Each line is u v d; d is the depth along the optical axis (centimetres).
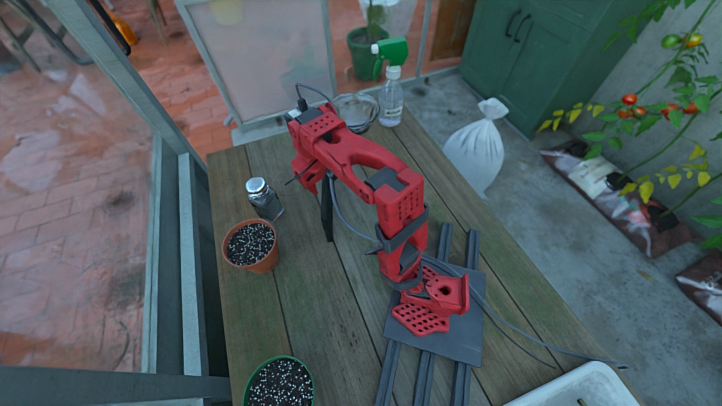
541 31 141.7
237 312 46.0
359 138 31.4
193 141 188.4
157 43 273.1
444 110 199.4
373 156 29.9
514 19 152.7
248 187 48.5
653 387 102.5
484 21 173.2
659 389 102.1
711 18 111.6
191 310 46.4
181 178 63.5
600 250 134.6
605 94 157.4
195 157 71.4
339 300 46.6
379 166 30.4
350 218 55.9
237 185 61.8
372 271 49.4
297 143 34.8
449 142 131.3
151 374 31.1
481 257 50.3
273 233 46.9
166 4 330.8
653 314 117.1
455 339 40.3
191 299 47.5
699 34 105.7
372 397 38.8
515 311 44.8
